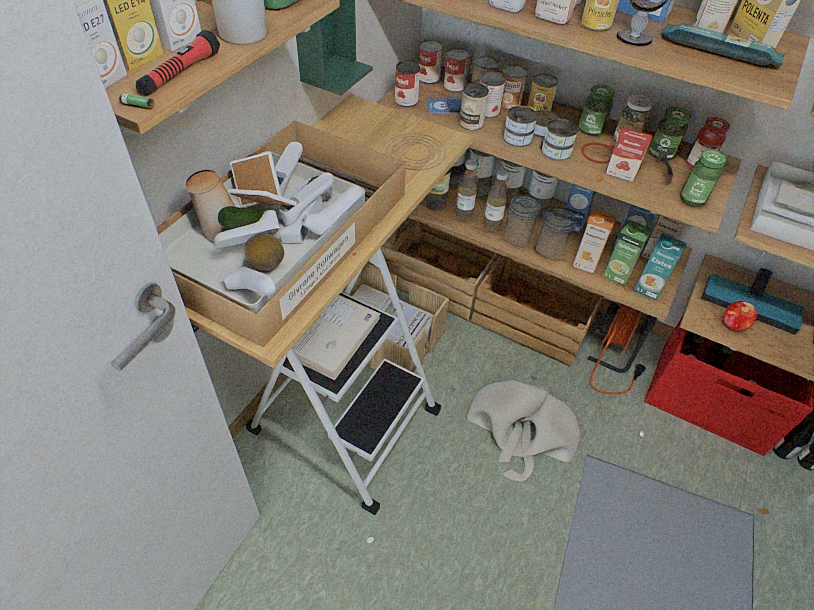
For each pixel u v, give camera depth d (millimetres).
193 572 1534
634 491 1901
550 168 1673
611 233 2033
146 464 1158
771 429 1913
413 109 1845
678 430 2050
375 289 2284
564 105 1887
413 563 1736
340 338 1643
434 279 2454
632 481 1923
